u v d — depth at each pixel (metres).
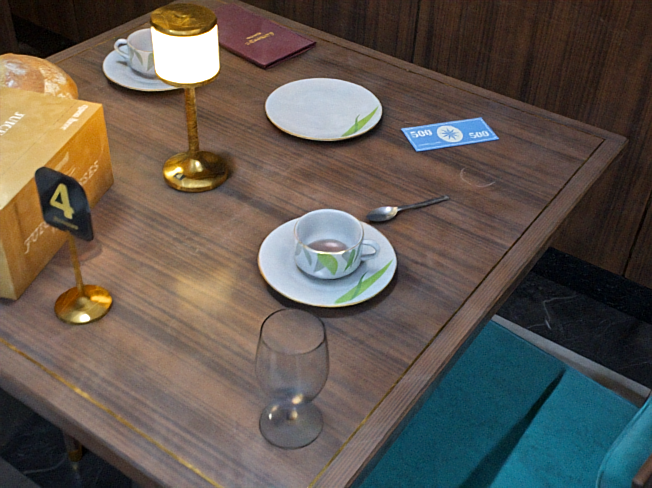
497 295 1.039
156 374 0.916
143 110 1.340
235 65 1.471
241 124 1.322
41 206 0.919
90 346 0.944
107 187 1.167
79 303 0.979
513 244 1.118
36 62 1.256
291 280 1.024
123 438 0.850
